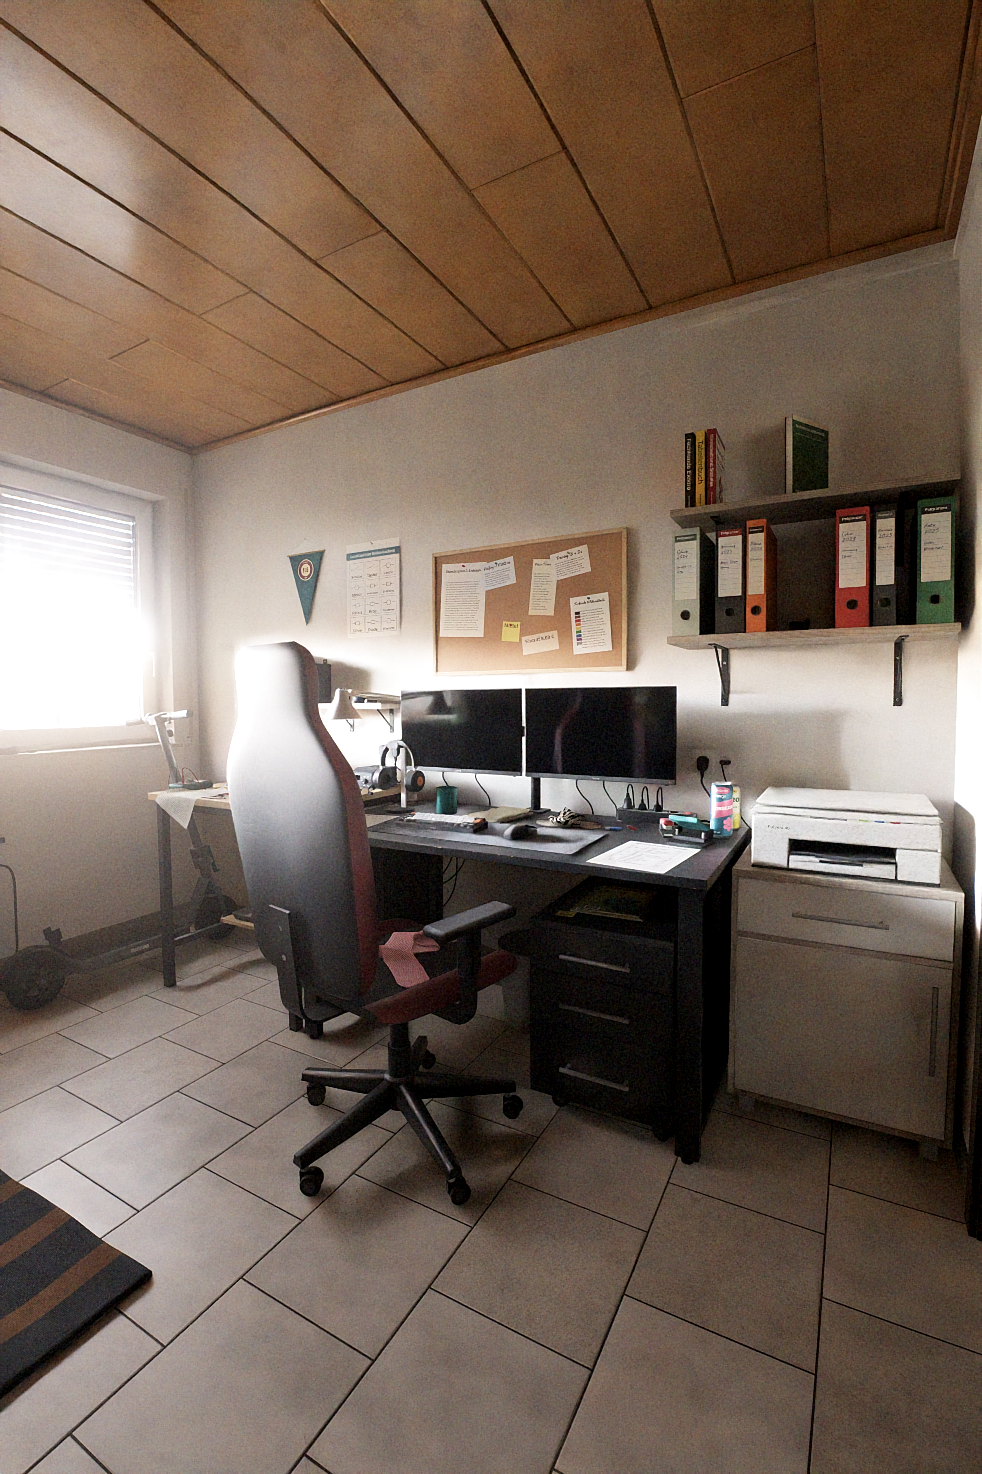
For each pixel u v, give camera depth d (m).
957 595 1.846
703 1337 1.152
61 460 2.866
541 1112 1.821
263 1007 2.460
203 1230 1.404
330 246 1.882
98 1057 2.102
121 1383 1.069
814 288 1.973
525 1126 1.760
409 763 2.617
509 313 2.233
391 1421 1.016
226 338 2.364
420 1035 2.064
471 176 1.627
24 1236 1.360
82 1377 1.077
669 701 2.097
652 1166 1.599
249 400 2.868
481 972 1.618
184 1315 1.199
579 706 2.250
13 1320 1.169
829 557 2.004
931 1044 1.529
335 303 2.163
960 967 1.524
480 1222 1.429
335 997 1.546
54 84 1.340
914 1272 1.273
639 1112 1.673
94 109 1.405
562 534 2.437
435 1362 1.114
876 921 1.609
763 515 1.966
